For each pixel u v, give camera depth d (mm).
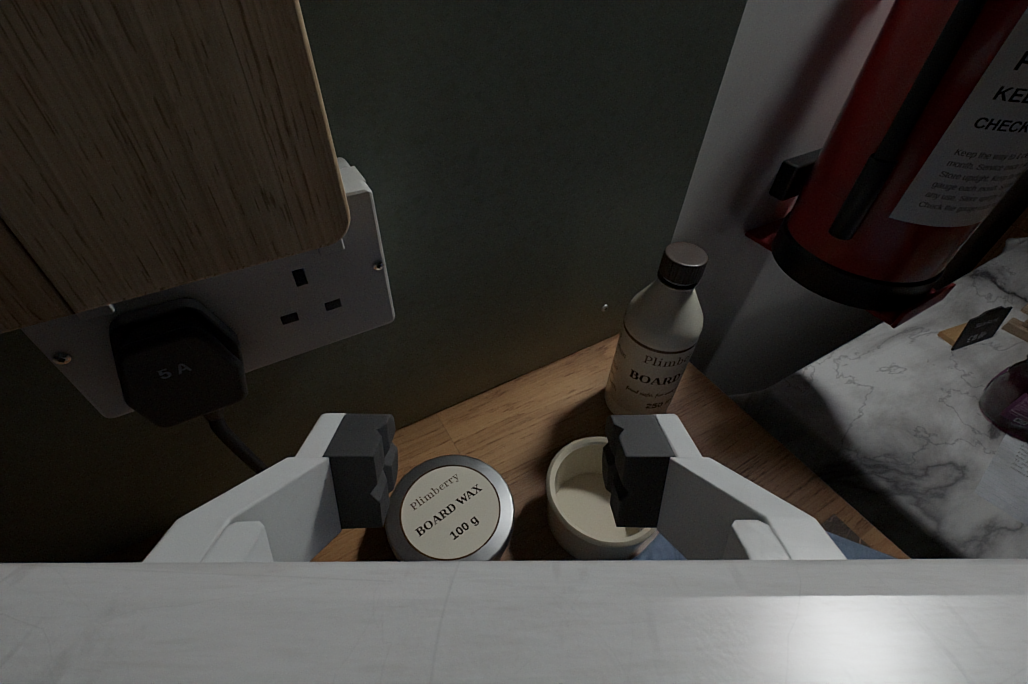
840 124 435
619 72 307
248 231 182
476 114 275
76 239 156
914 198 399
